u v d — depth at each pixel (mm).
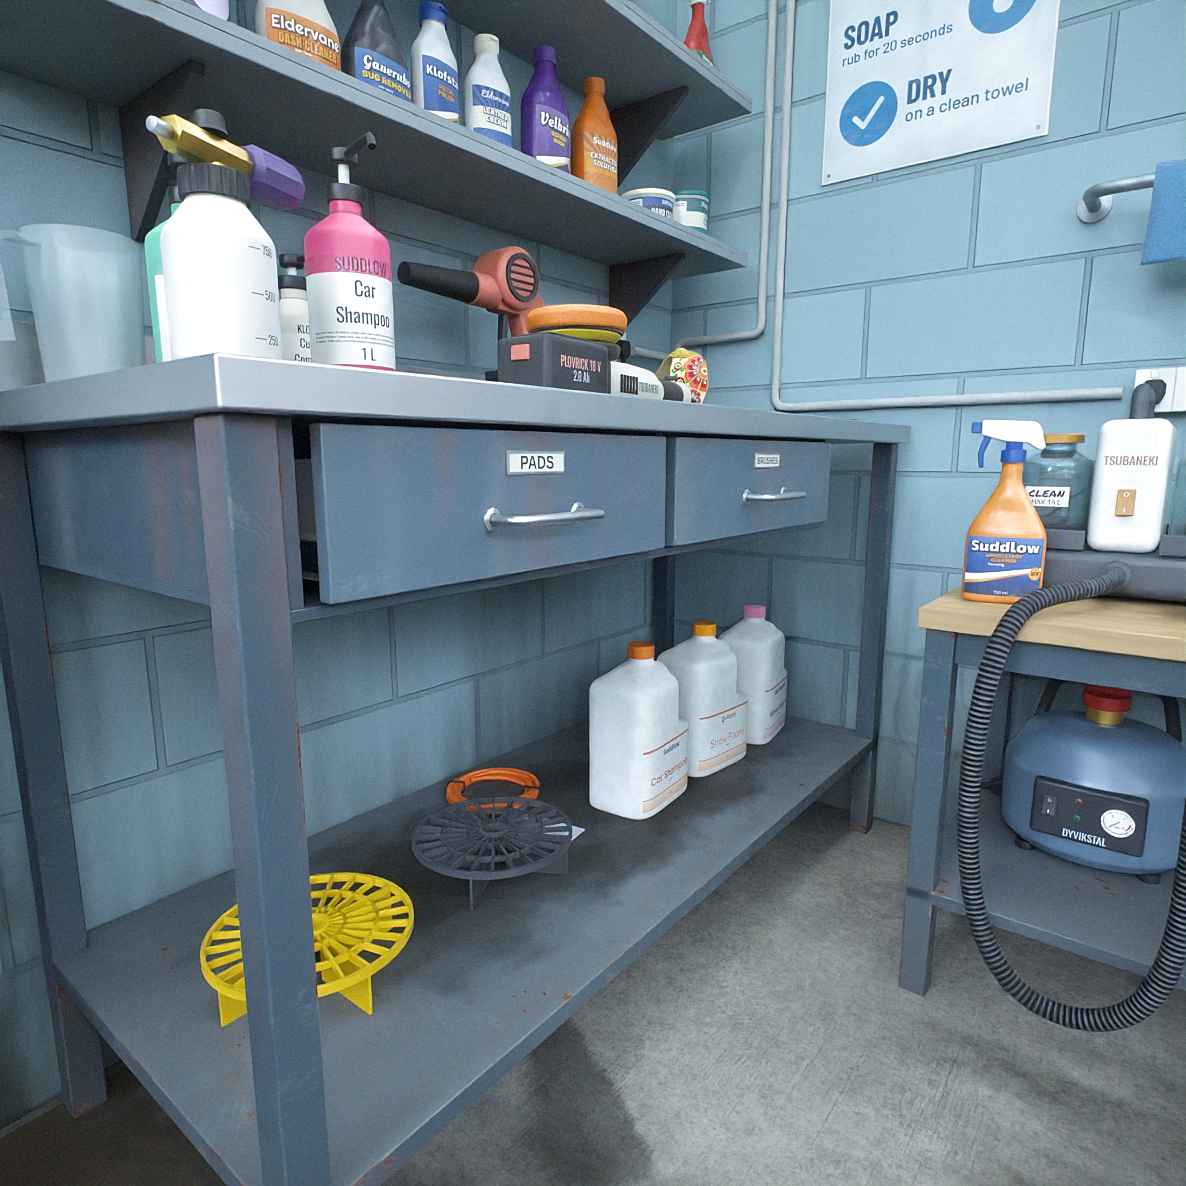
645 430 838
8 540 854
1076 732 1225
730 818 1305
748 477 1060
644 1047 1093
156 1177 896
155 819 1071
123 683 1019
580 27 1339
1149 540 1106
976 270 1499
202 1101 732
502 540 695
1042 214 1420
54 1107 993
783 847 1653
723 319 1848
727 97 1600
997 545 1121
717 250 1622
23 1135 950
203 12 786
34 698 890
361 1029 824
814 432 1192
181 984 895
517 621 1611
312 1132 610
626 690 1270
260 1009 579
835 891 1485
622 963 952
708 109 1655
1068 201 1393
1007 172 1445
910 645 1678
